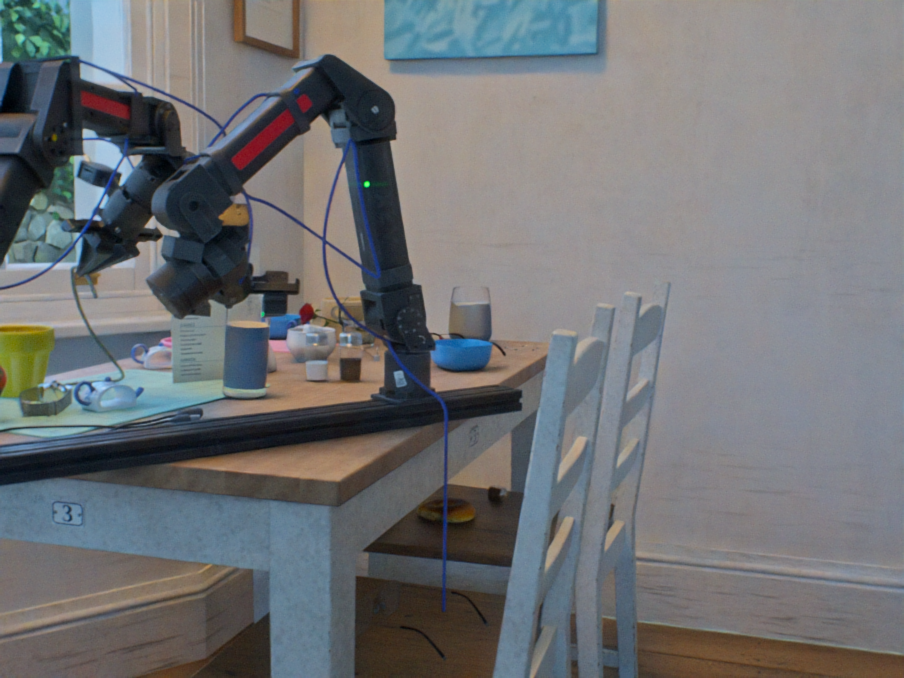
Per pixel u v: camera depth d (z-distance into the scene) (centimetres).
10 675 218.7
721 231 258.0
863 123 246.3
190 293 123.3
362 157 132.6
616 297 267.1
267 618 151.7
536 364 201.3
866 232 248.5
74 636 226.2
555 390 118.2
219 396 157.9
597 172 265.4
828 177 249.7
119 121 132.5
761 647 256.3
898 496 252.3
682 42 256.2
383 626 149.4
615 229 265.5
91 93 126.4
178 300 122.7
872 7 243.2
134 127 134.7
